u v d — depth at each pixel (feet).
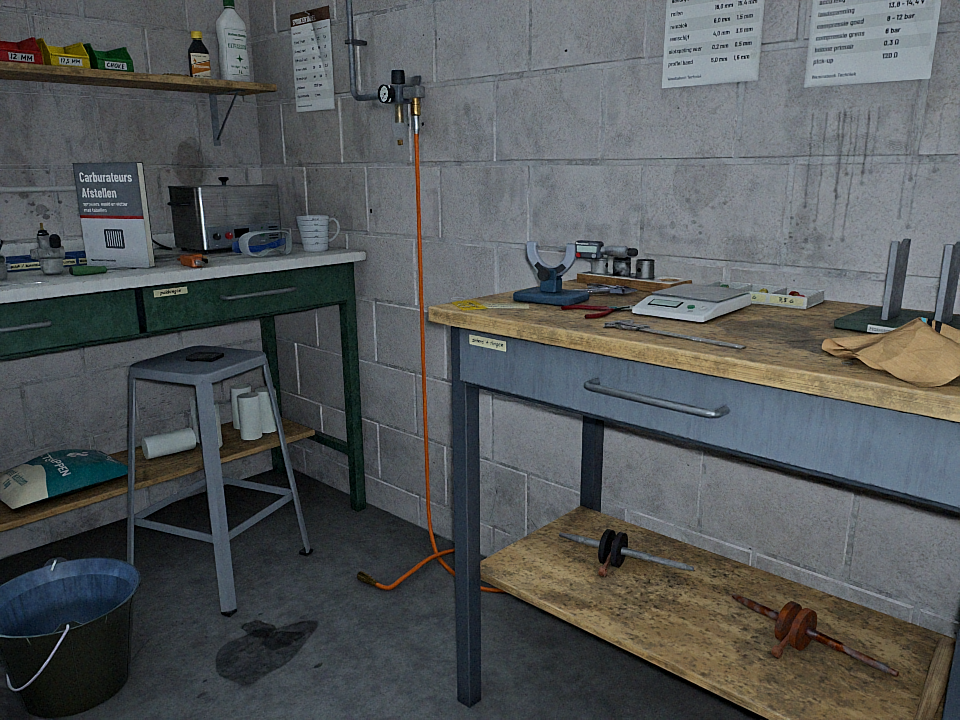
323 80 7.716
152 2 7.644
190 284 6.505
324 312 8.560
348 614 6.559
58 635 5.051
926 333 3.059
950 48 4.071
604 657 5.961
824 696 3.980
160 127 7.922
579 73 5.669
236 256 7.337
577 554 5.453
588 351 3.867
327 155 7.949
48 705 5.278
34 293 5.547
